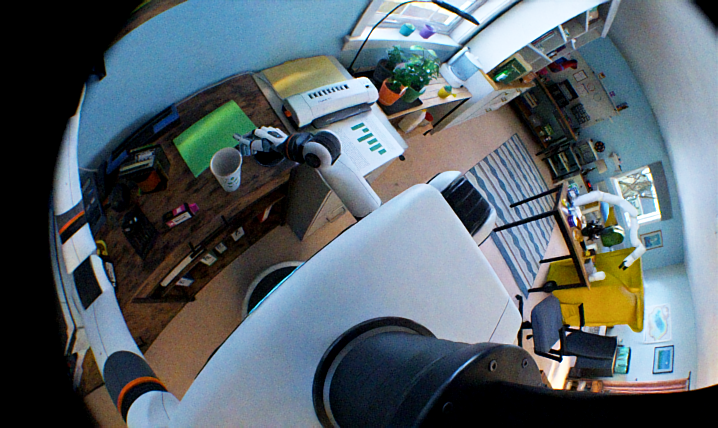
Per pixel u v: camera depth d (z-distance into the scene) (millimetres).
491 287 196
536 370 82
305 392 98
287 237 1178
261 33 380
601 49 1896
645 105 1986
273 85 560
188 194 380
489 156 2519
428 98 1156
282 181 655
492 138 2691
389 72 891
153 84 191
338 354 113
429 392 56
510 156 2856
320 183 658
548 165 3808
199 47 241
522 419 52
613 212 3493
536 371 82
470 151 2320
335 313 118
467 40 1227
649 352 2316
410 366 77
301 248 1216
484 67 1314
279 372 93
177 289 635
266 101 529
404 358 87
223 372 77
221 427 64
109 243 195
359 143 720
